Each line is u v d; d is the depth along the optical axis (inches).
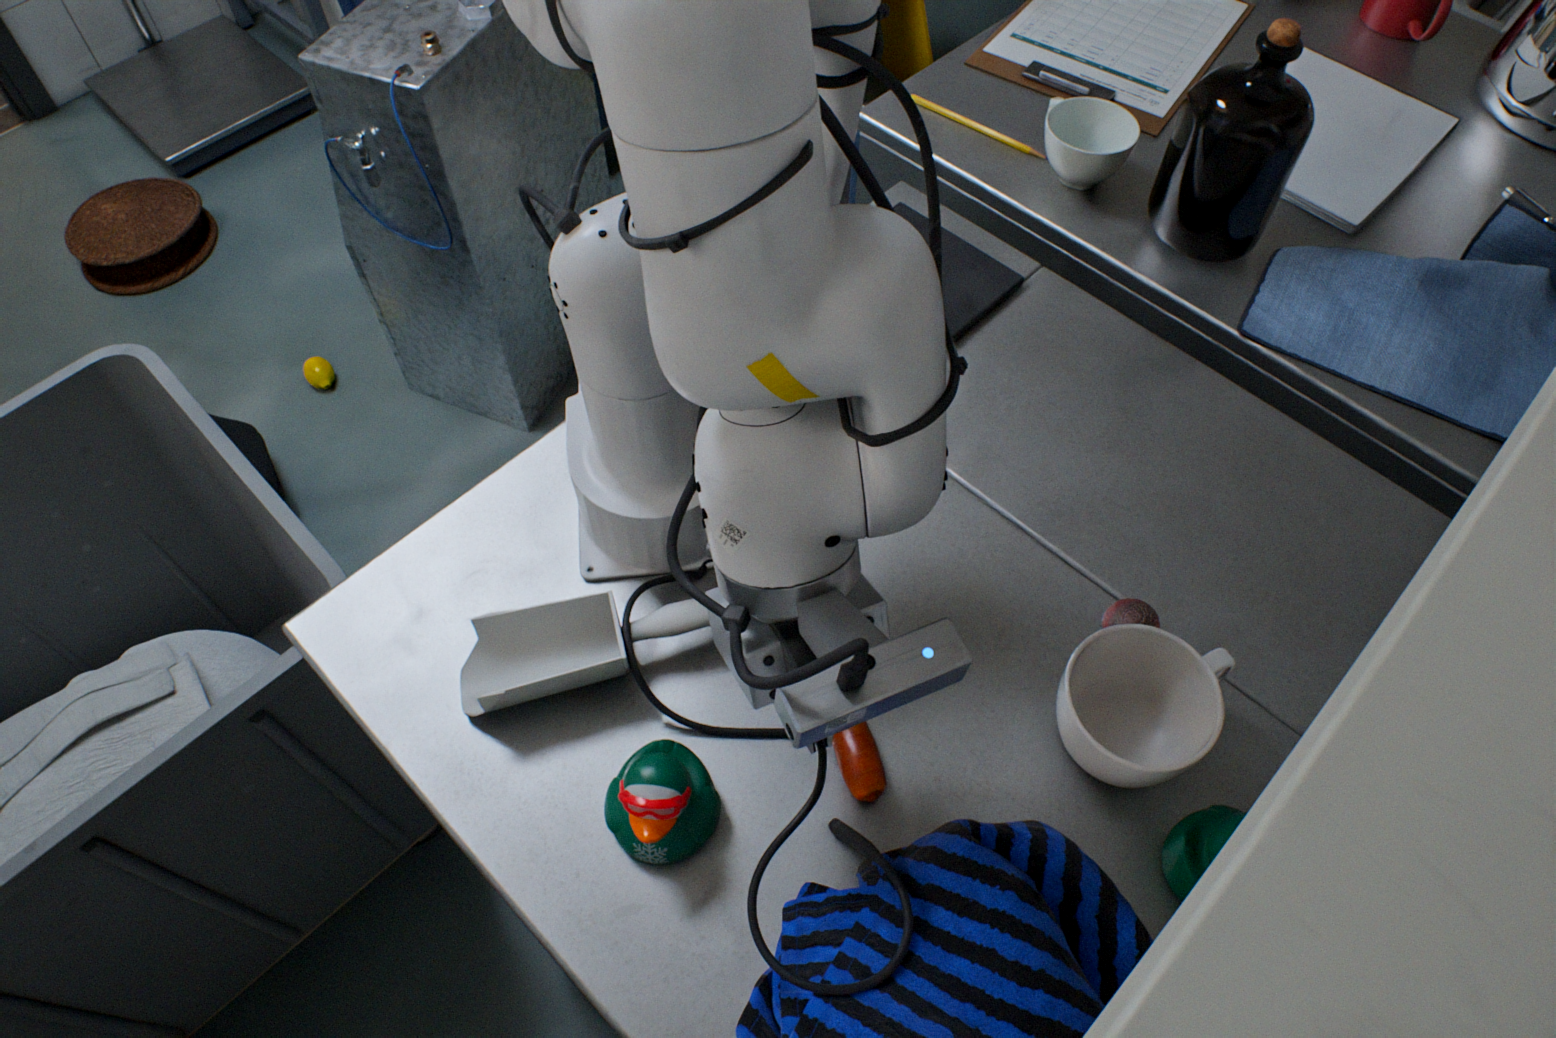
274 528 47.87
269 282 95.98
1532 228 35.30
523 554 30.22
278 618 68.63
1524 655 7.15
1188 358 34.53
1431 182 39.91
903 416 17.41
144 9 113.11
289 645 67.70
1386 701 6.97
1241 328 35.01
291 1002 61.08
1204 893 6.39
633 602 27.92
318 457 84.33
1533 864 6.33
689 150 13.80
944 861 23.69
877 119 41.89
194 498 58.30
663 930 24.33
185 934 47.75
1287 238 37.94
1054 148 37.83
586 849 25.41
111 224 92.76
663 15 12.60
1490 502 7.91
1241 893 6.26
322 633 28.76
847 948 22.47
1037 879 24.14
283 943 56.13
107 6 110.07
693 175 14.06
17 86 107.57
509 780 26.39
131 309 94.17
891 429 17.64
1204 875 6.94
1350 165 39.58
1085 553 30.21
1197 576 29.76
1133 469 31.92
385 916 64.00
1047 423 32.95
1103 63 43.97
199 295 95.10
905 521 19.48
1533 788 6.61
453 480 82.98
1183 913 6.55
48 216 101.86
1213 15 46.26
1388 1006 5.88
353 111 62.36
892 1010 21.29
